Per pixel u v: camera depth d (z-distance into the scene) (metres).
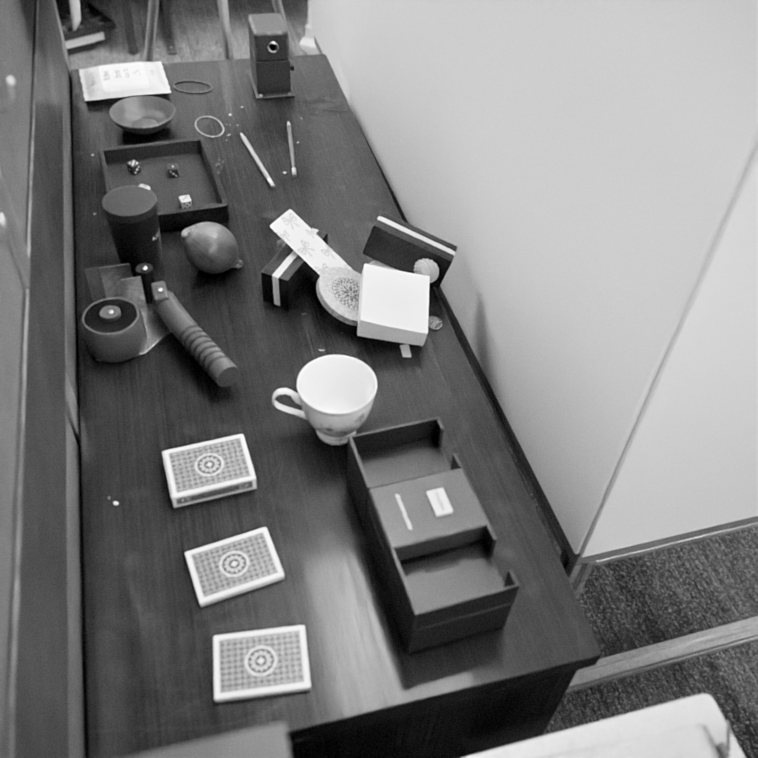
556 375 0.970
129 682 0.763
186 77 1.548
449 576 0.801
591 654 0.811
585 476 0.941
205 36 3.428
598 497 0.918
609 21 0.740
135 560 0.849
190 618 0.810
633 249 0.765
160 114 1.428
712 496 0.983
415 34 1.246
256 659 0.777
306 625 0.813
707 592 1.783
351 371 0.967
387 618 0.823
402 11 1.286
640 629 1.712
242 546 0.860
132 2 3.605
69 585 0.781
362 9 1.500
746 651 1.694
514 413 1.117
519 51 0.922
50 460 0.769
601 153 0.791
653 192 0.719
